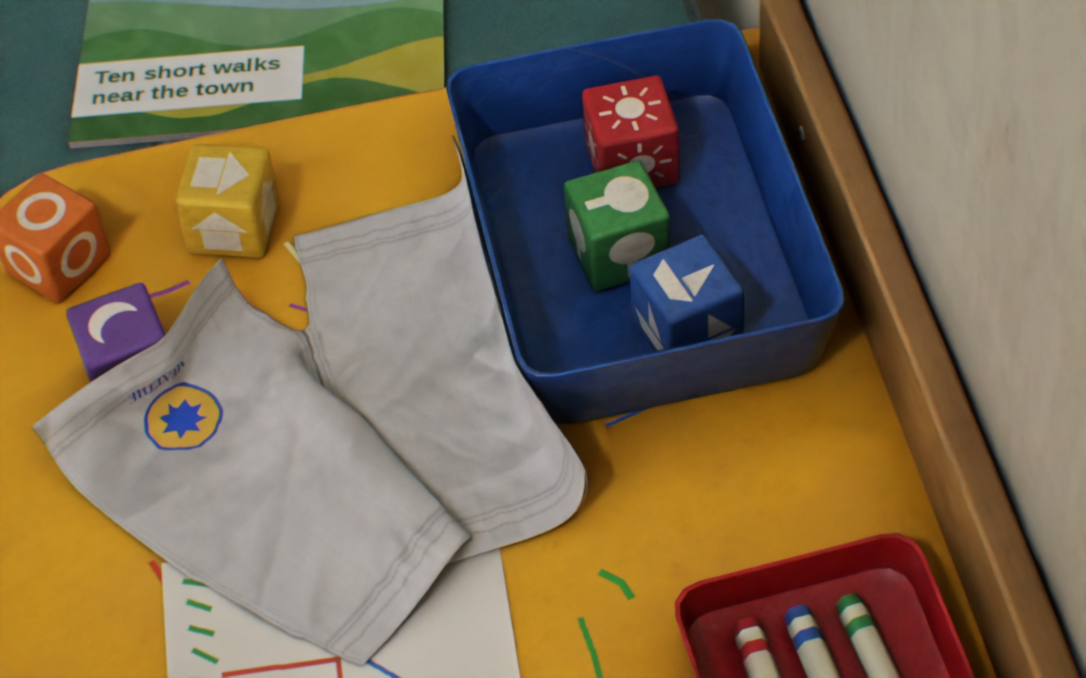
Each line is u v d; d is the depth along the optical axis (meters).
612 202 1.053
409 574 0.969
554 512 0.993
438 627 0.964
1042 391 0.860
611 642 0.955
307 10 1.285
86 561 0.995
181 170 1.142
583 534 0.991
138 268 1.103
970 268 0.925
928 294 1.001
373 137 1.149
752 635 0.936
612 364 0.986
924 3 0.911
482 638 0.959
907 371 0.981
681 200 1.106
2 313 1.089
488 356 1.053
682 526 0.990
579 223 1.053
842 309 1.062
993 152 0.860
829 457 1.009
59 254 1.071
